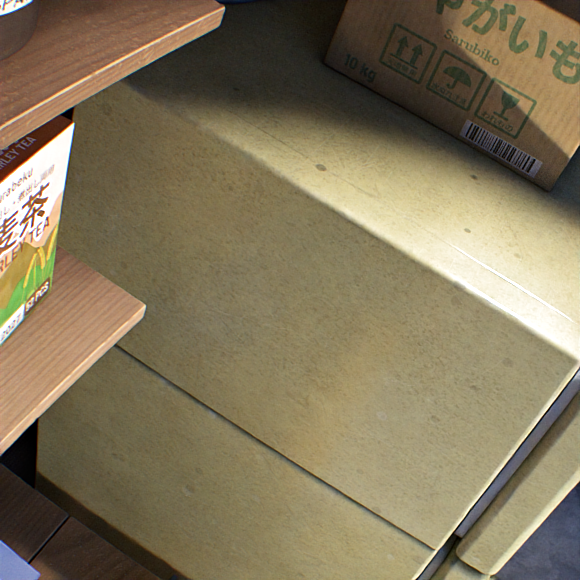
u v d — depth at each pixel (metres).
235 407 0.924
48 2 0.504
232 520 1.051
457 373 0.791
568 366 0.745
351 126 0.814
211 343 0.879
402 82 0.849
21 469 1.267
